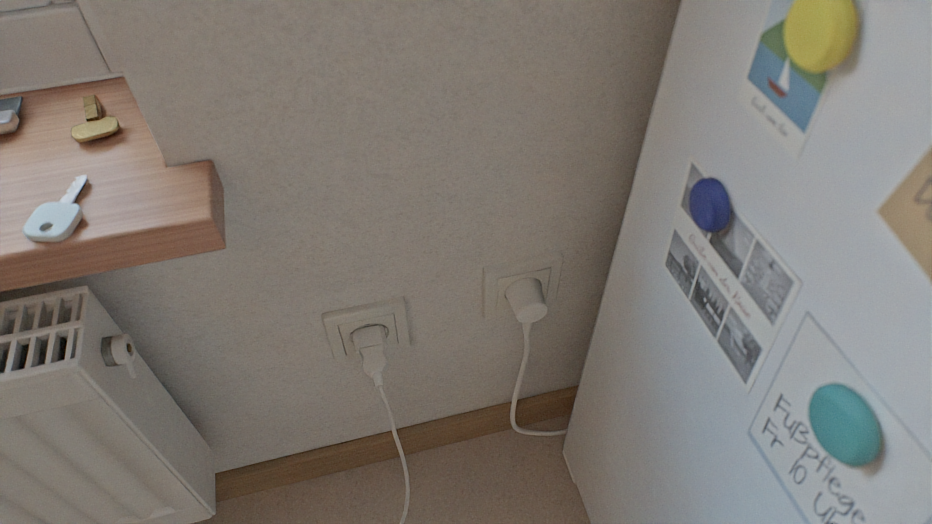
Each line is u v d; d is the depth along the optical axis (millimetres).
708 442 441
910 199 242
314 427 787
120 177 443
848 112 264
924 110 229
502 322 716
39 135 471
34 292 508
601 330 605
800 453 340
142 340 584
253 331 615
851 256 278
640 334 518
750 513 405
